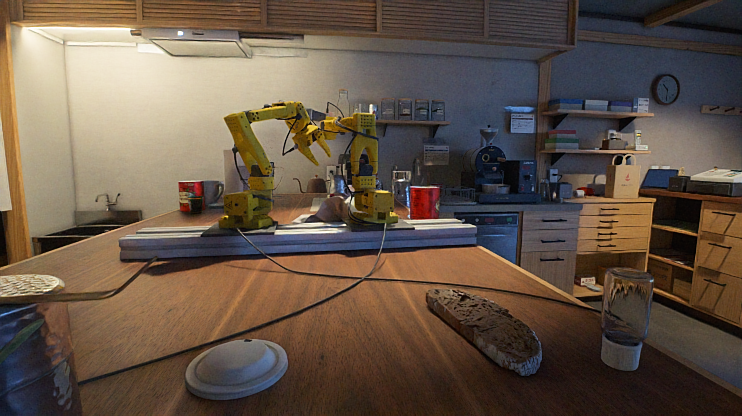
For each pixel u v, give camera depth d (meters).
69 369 0.204
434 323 0.410
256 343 0.331
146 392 0.279
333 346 0.358
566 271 2.432
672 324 2.457
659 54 2.968
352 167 0.840
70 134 2.421
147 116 2.480
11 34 1.916
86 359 0.323
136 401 0.268
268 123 2.601
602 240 2.780
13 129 1.942
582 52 2.869
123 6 2.007
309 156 0.915
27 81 2.040
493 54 2.681
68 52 2.356
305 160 2.671
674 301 2.753
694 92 3.062
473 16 2.274
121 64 2.414
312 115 0.984
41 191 2.156
